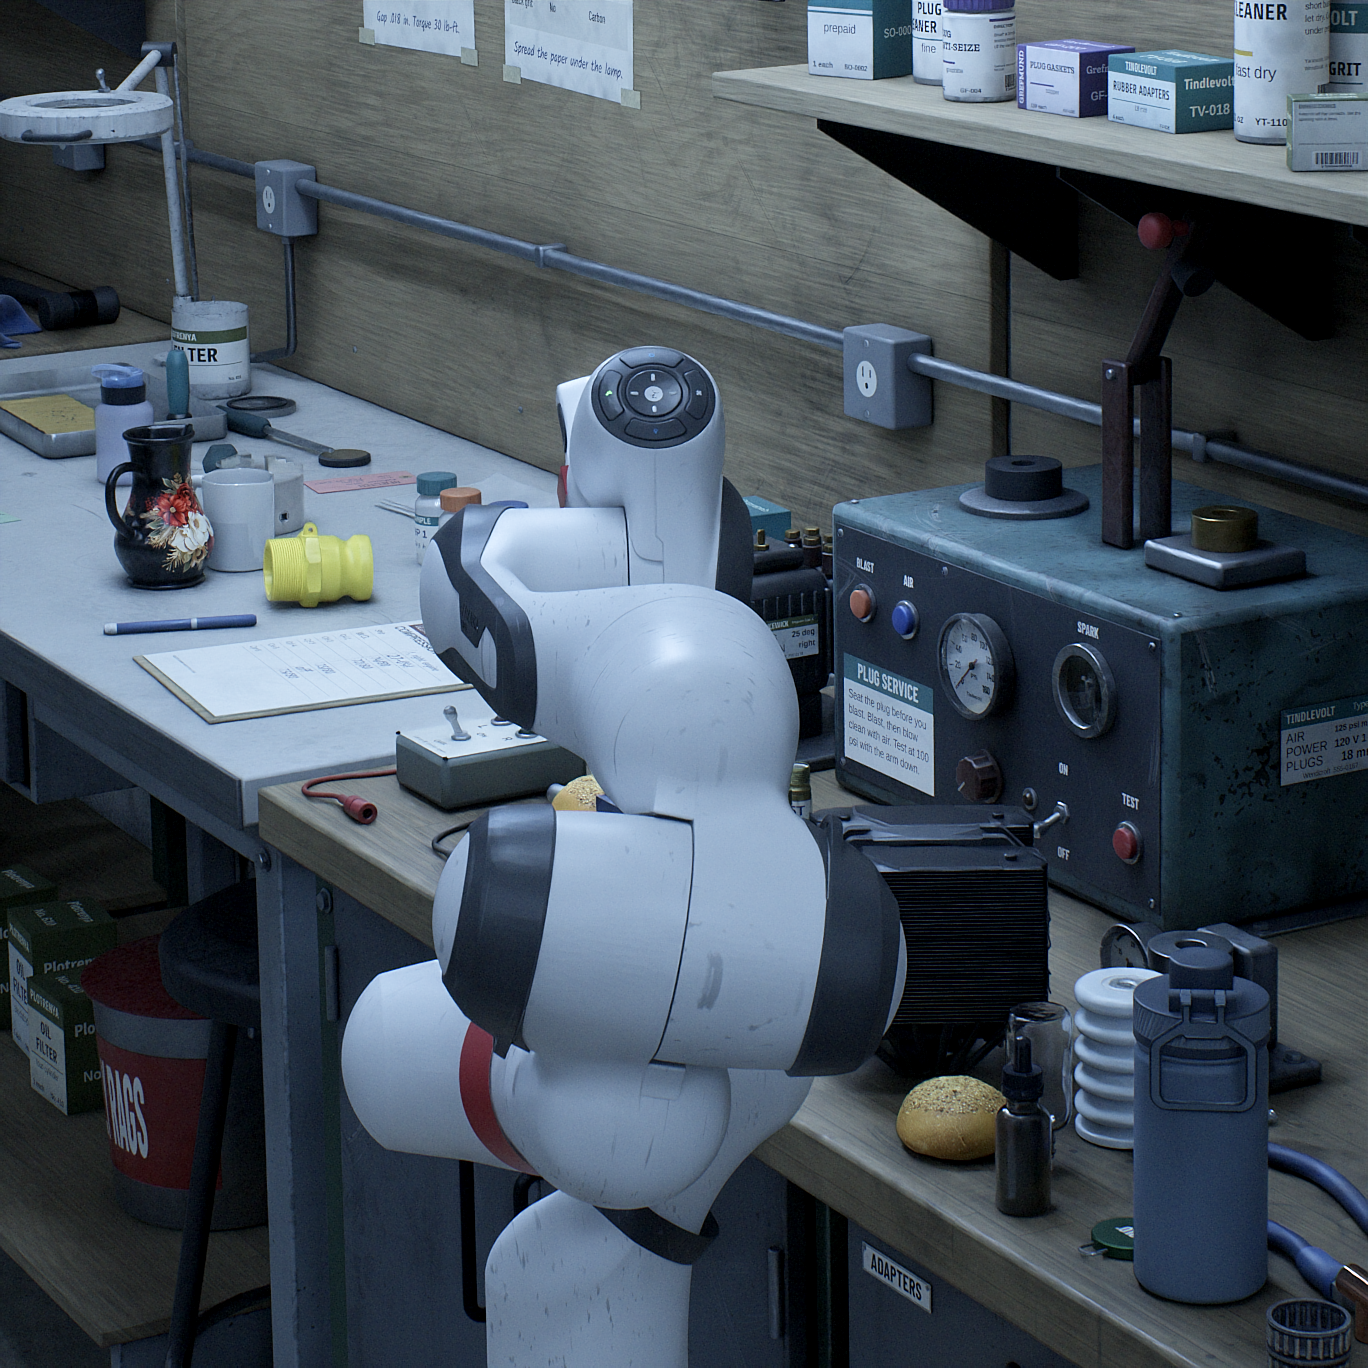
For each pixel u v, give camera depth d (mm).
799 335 3709
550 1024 1784
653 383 2165
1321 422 3085
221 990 3503
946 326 3542
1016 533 2965
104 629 3627
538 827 1789
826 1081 2506
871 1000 1776
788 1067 1799
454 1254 2958
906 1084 2498
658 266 3998
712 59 3863
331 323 4719
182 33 5061
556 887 1770
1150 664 2723
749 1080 2077
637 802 1835
